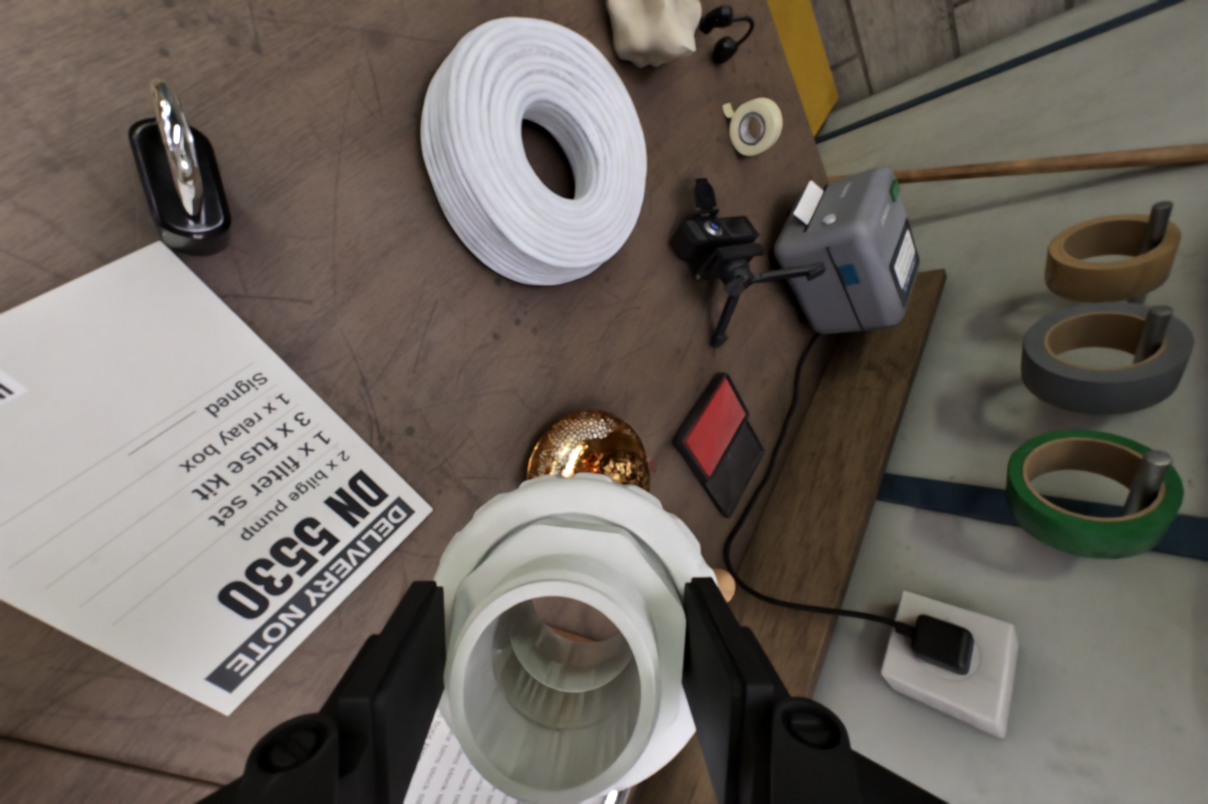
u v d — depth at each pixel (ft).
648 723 0.310
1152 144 2.274
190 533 0.780
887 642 1.531
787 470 2.086
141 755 0.755
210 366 0.790
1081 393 1.426
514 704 0.394
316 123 0.885
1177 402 1.519
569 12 1.261
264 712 0.862
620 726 0.342
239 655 0.829
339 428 0.922
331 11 0.895
